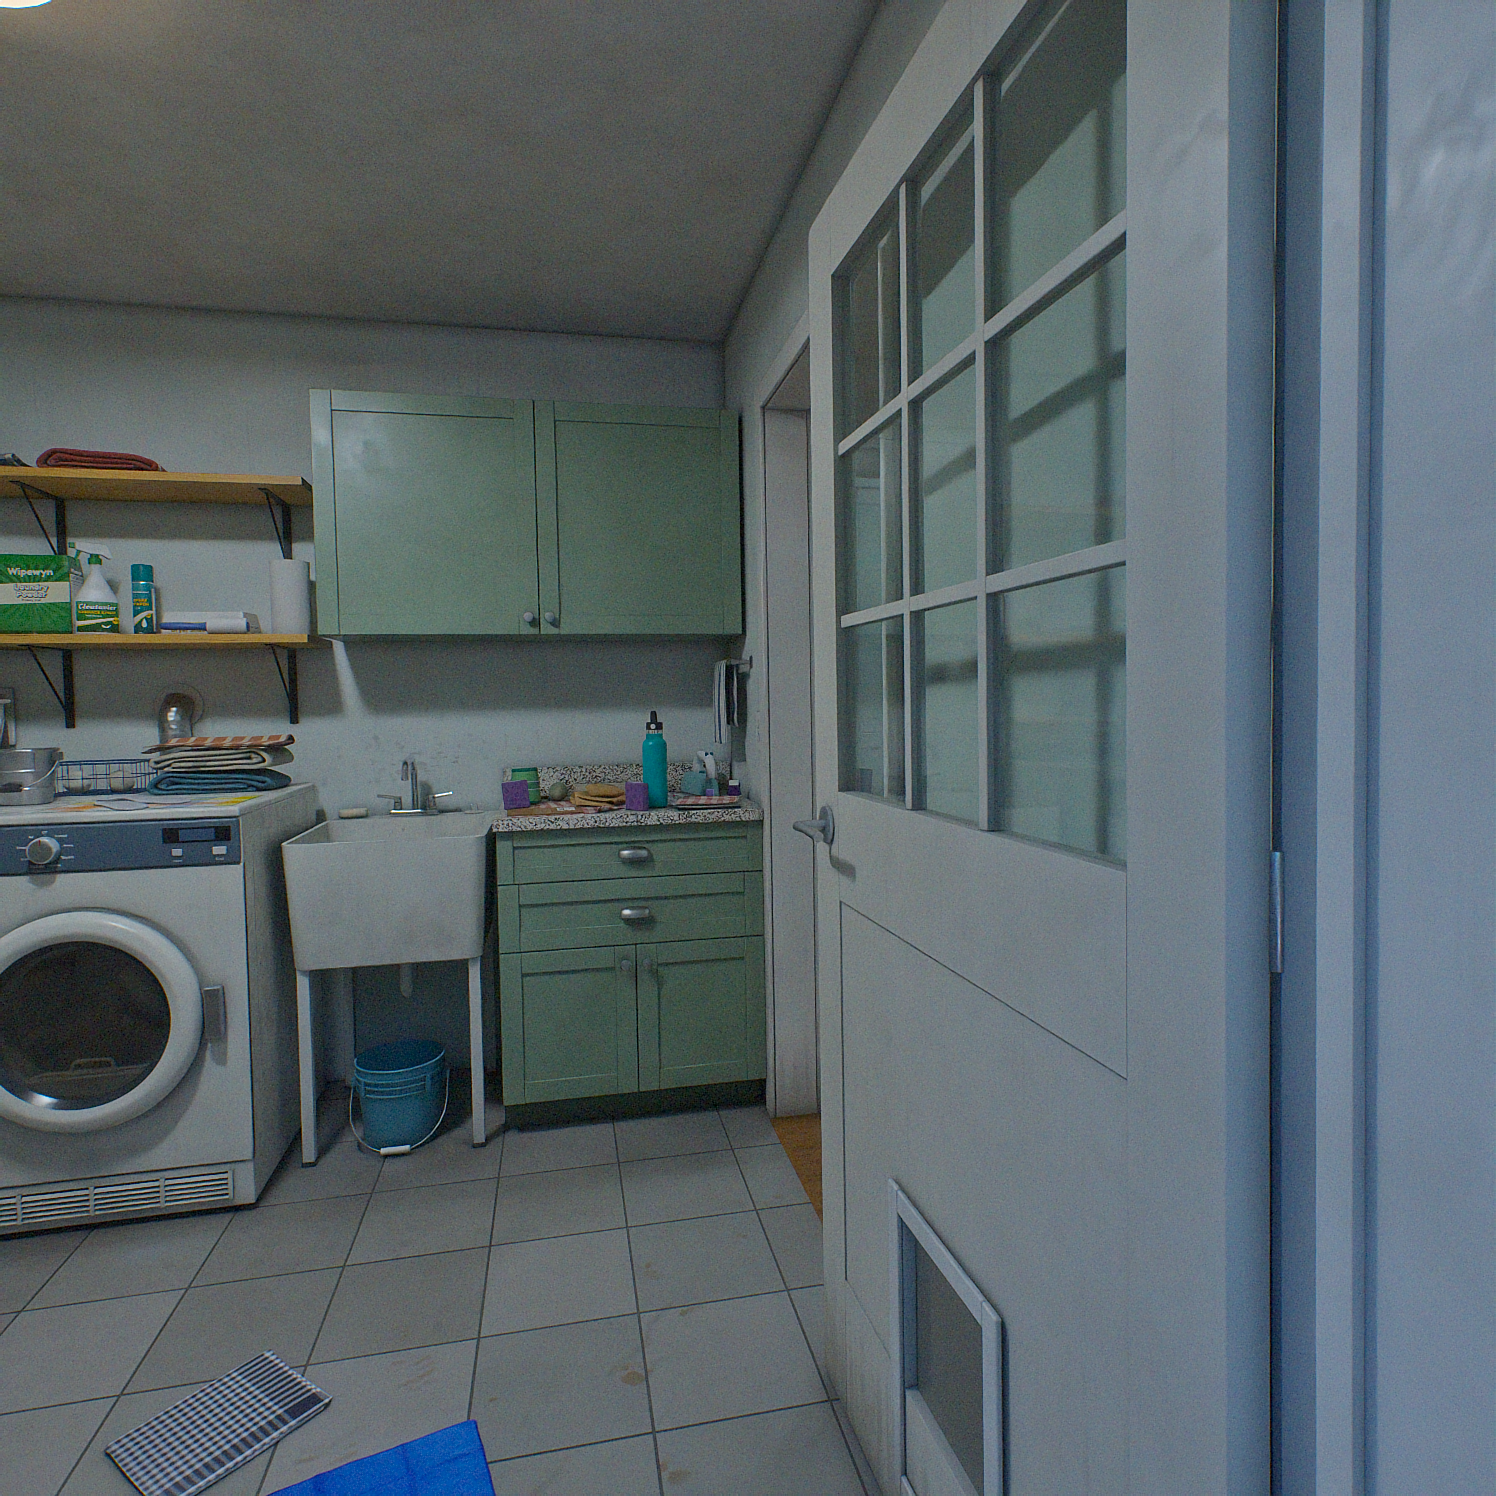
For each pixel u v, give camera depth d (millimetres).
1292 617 669
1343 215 606
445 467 2711
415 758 3018
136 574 2699
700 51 1750
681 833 2631
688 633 2869
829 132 1944
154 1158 2183
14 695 2777
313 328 2912
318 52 1738
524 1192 2294
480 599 2744
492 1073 3015
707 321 2990
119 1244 2109
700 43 1729
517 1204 2240
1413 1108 584
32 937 2073
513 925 2543
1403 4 574
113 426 2807
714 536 2883
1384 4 587
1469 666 541
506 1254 2039
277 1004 2443
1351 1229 620
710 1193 2274
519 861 2549
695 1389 1632
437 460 2706
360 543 2670
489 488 2739
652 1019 2631
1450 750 554
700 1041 2670
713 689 3116
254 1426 1558
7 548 2760
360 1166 2439
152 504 2835
